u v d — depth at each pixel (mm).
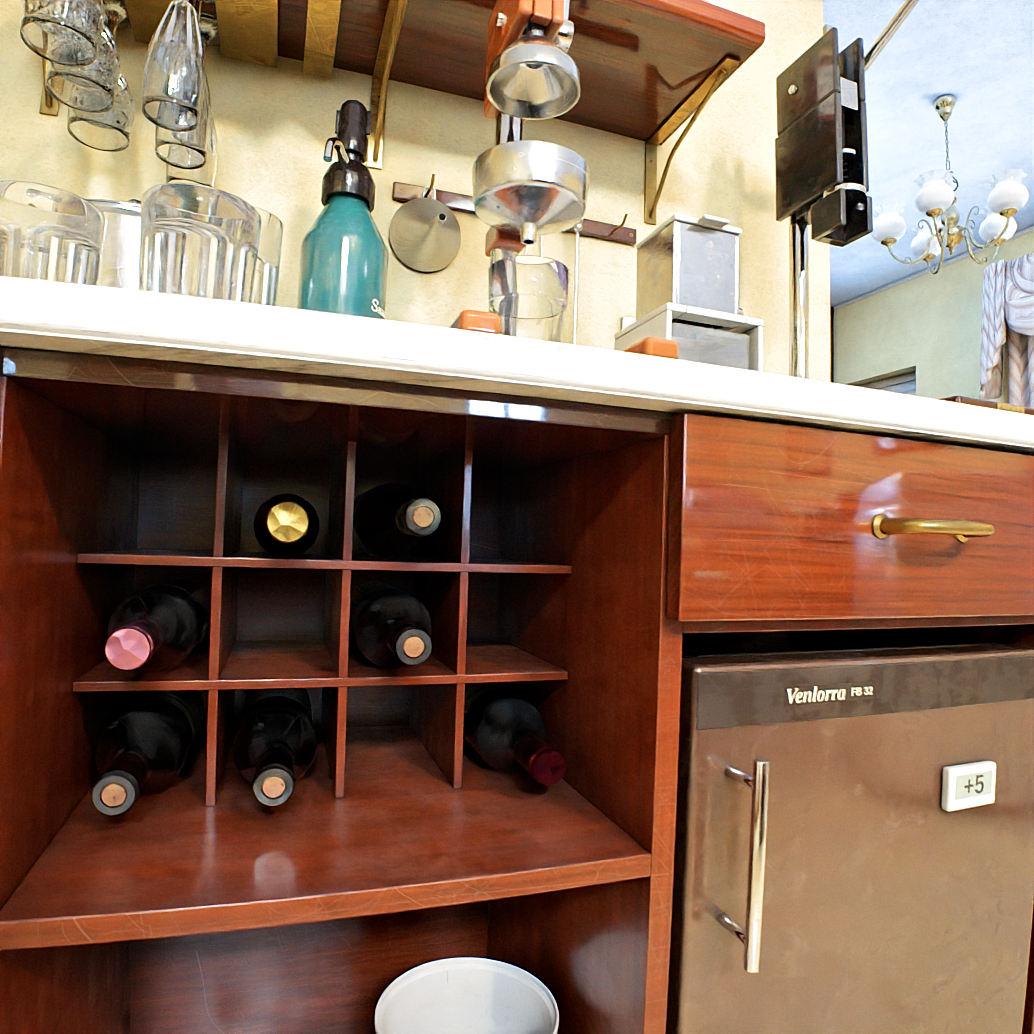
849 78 865
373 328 417
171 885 434
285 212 849
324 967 824
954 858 620
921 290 4604
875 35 2471
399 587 867
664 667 521
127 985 740
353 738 795
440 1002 683
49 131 761
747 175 1083
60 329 362
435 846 516
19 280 354
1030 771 658
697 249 728
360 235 698
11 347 385
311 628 830
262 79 842
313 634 831
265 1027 799
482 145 936
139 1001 754
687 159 1046
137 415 508
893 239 2873
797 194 898
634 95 913
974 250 4219
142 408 479
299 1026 812
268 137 843
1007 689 645
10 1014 397
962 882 624
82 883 427
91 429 565
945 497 593
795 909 558
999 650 651
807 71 880
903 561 574
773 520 530
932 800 611
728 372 500
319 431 565
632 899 538
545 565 674
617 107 941
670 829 520
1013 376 3848
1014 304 3690
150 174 797
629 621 566
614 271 999
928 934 609
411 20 784
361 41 821
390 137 894
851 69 862
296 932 815
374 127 885
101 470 604
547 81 632
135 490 749
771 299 1091
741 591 519
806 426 566
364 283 700
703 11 766
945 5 2288
